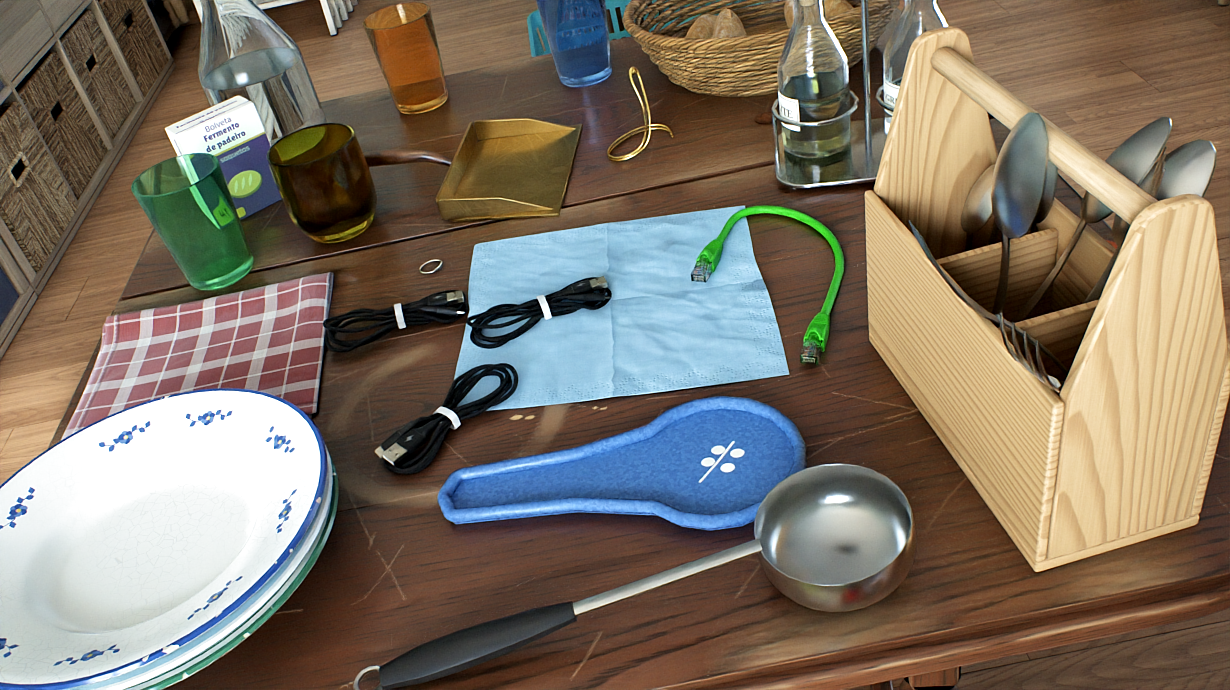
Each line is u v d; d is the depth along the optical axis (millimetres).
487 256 861
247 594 534
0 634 554
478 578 591
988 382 522
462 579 592
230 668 571
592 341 744
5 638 551
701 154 938
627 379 704
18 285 2456
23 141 2601
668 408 677
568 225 880
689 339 727
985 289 594
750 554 528
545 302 772
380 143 1075
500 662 543
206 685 564
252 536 588
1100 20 2723
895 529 550
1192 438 494
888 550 546
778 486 559
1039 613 513
